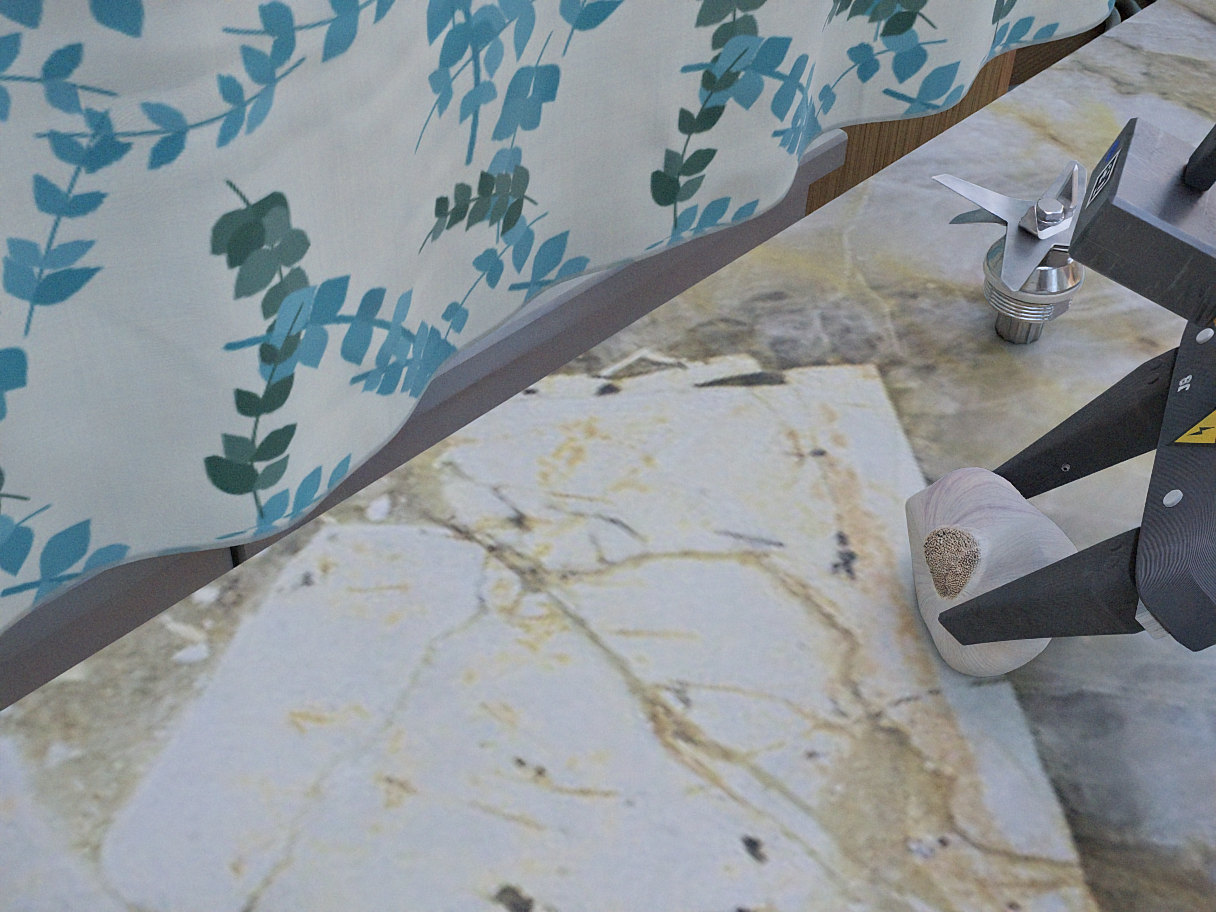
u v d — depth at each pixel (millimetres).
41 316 499
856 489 619
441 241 618
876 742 536
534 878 496
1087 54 852
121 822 506
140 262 502
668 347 675
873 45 769
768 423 644
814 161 852
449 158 597
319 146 521
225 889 490
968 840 511
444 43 563
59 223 483
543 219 671
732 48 671
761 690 550
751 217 739
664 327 684
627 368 664
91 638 678
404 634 562
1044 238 642
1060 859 507
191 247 504
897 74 784
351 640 560
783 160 732
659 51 650
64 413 527
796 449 634
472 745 530
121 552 577
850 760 531
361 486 755
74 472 544
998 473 566
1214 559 437
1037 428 647
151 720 533
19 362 503
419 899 490
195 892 489
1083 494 621
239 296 524
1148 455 638
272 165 508
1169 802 523
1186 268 426
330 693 543
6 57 443
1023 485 564
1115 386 541
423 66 557
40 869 493
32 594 561
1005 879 501
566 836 507
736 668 556
